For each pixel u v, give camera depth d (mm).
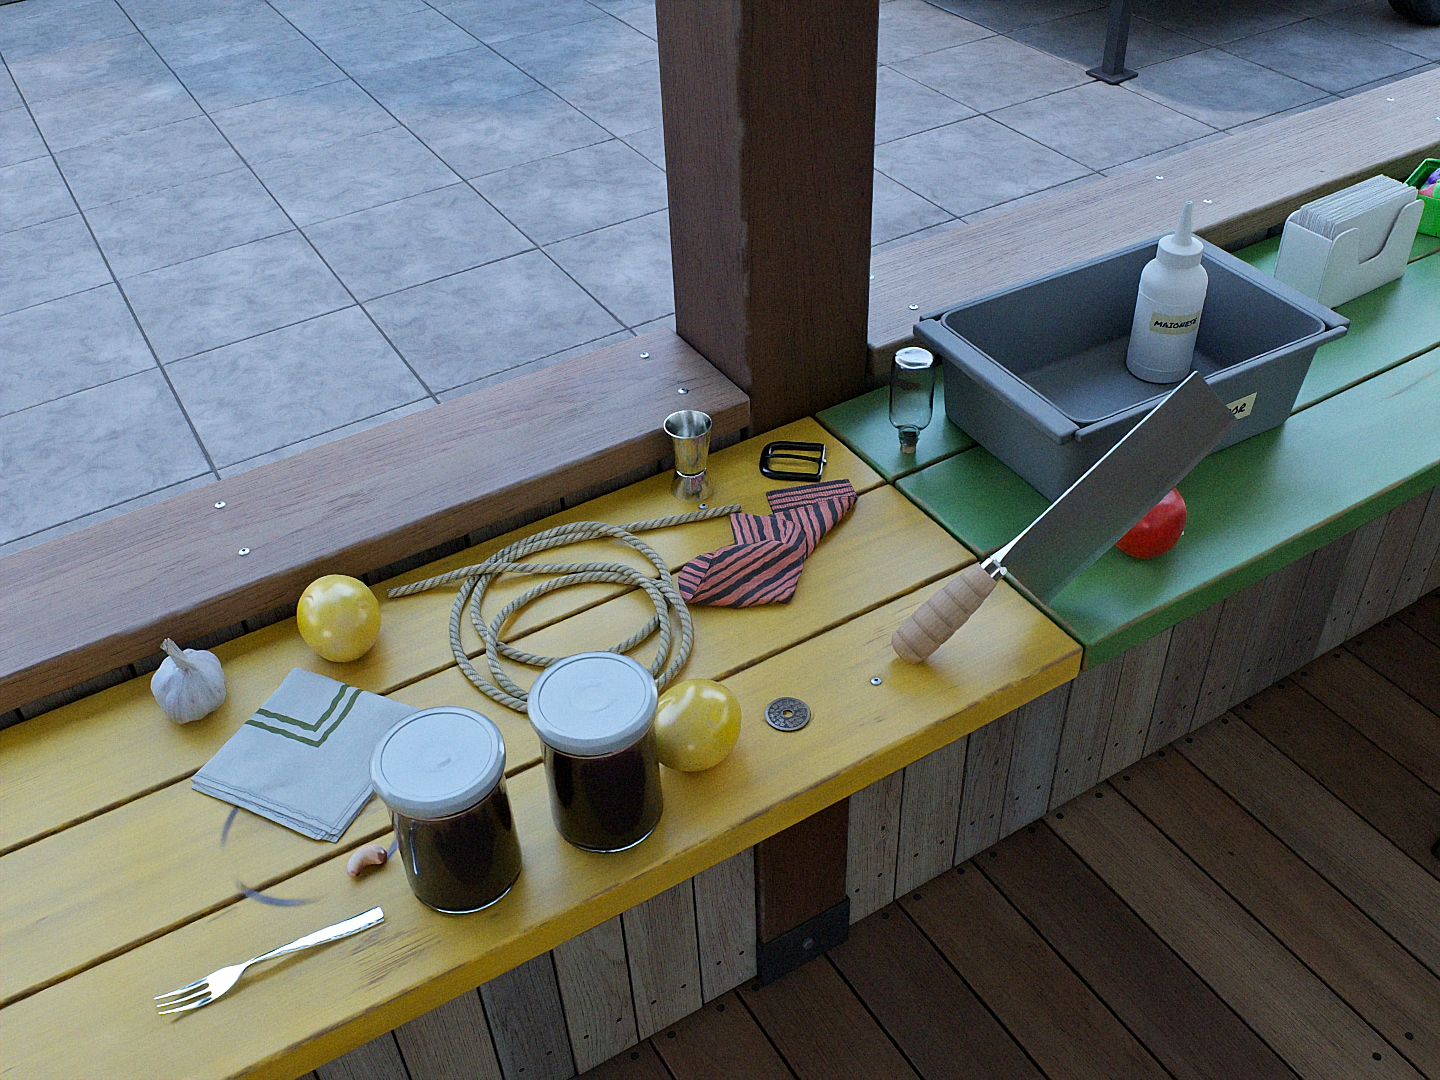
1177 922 1963
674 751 948
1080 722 2004
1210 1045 1812
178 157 4209
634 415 1250
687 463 1205
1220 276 1318
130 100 4600
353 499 1171
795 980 1918
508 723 1031
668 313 3347
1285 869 2024
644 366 1313
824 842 1788
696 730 946
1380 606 2370
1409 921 1944
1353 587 2266
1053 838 2088
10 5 5501
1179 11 4853
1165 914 1974
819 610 1113
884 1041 1840
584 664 907
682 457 1200
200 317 3430
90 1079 816
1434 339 1390
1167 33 4692
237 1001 855
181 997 859
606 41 4823
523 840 946
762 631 1097
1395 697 2279
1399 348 1379
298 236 3753
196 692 1021
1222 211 1516
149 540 1139
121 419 3088
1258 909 1973
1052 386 1338
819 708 1030
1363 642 2382
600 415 1253
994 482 1234
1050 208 1535
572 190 3895
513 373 3163
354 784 984
